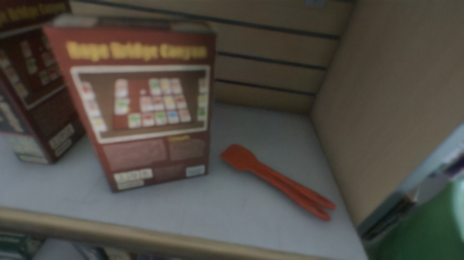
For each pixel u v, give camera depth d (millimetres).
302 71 551
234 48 533
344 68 460
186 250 301
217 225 326
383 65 338
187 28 242
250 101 624
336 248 319
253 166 408
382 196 303
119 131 277
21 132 330
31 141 341
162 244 297
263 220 341
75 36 197
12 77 287
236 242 309
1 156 382
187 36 231
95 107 246
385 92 325
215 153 453
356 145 380
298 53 524
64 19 212
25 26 295
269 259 297
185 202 351
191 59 248
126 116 267
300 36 499
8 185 339
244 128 538
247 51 534
